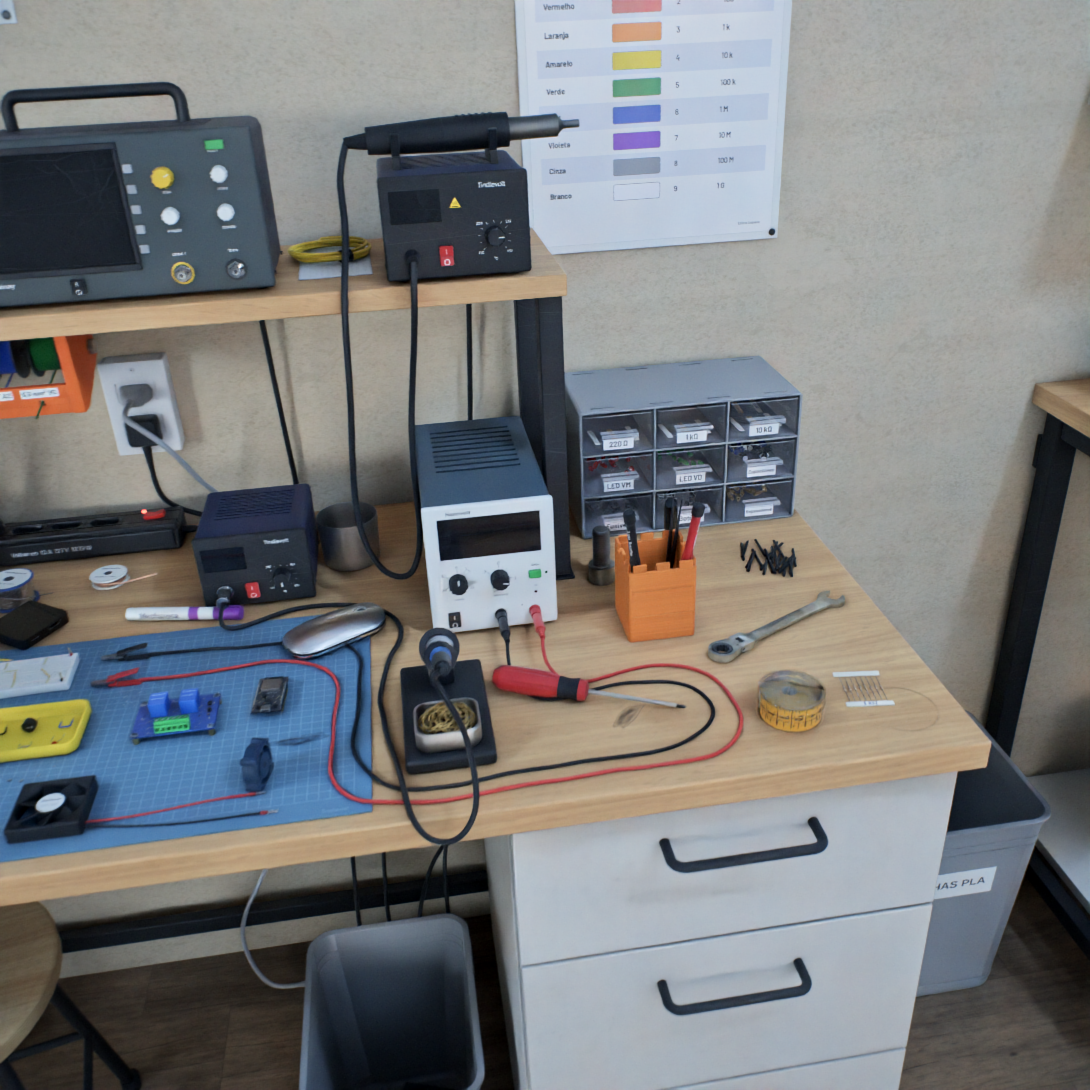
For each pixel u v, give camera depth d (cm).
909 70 125.7
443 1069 152.4
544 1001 101.7
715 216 129.7
